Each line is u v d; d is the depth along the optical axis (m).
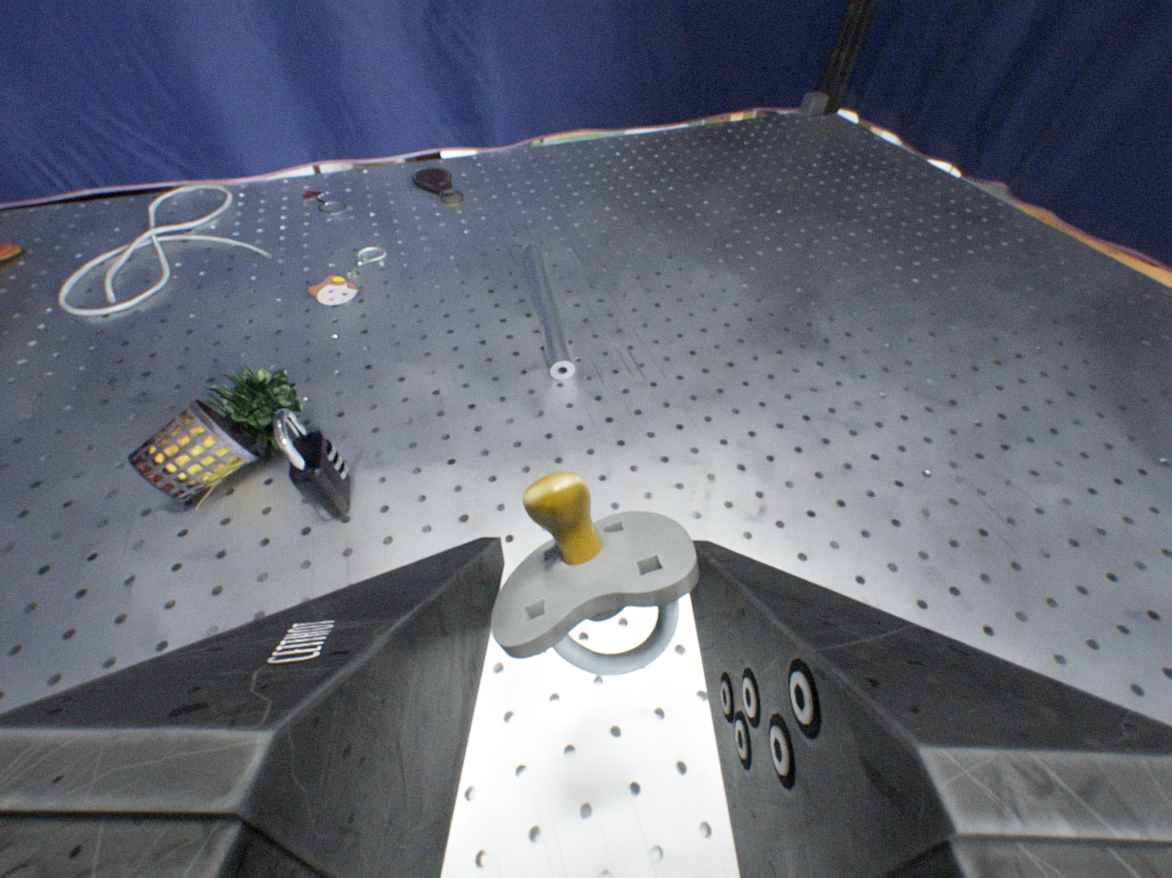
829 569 0.308
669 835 0.225
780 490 0.345
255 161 0.628
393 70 0.619
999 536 0.324
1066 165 0.571
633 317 0.468
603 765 0.242
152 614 0.286
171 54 0.533
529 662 0.271
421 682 0.069
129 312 0.463
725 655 0.090
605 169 0.676
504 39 0.622
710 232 0.571
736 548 0.316
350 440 0.369
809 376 0.419
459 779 0.090
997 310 0.480
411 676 0.065
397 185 0.637
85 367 0.418
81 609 0.288
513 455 0.362
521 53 0.647
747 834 0.076
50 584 0.297
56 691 0.261
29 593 0.293
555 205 0.608
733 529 0.325
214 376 0.411
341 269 0.514
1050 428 0.385
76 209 0.585
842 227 0.581
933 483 0.350
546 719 0.254
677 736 0.250
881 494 0.344
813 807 0.054
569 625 0.105
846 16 0.731
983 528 0.328
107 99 0.551
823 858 0.051
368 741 0.053
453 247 0.544
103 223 0.566
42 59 0.516
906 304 0.485
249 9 0.542
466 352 0.434
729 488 0.346
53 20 0.497
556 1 0.627
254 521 0.325
